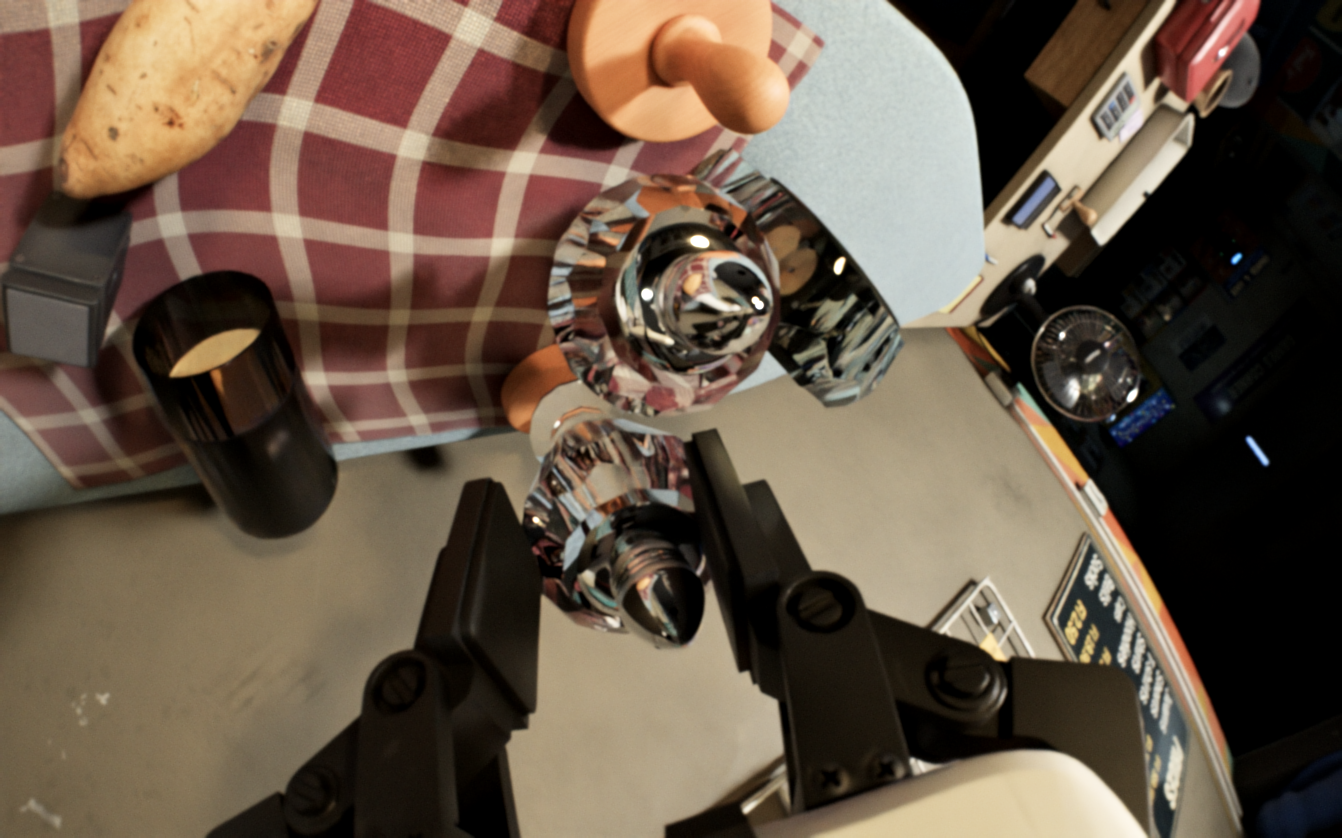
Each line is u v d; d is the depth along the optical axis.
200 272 0.153
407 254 0.209
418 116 0.161
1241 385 3.507
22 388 0.116
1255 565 2.246
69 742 0.126
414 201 0.188
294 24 0.090
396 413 0.295
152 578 0.223
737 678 0.385
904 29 0.221
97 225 0.099
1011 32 0.973
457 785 0.059
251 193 0.144
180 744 0.176
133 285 0.135
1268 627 2.062
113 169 0.074
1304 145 1.546
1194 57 0.389
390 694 0.055
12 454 0.128
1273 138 1.810
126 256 0.122
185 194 0.126
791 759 0.061
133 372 0.160
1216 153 2.397
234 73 0.084
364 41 0.127
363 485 0.349
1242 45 0.418
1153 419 3.974
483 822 0.056
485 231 0.222
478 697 0.062
